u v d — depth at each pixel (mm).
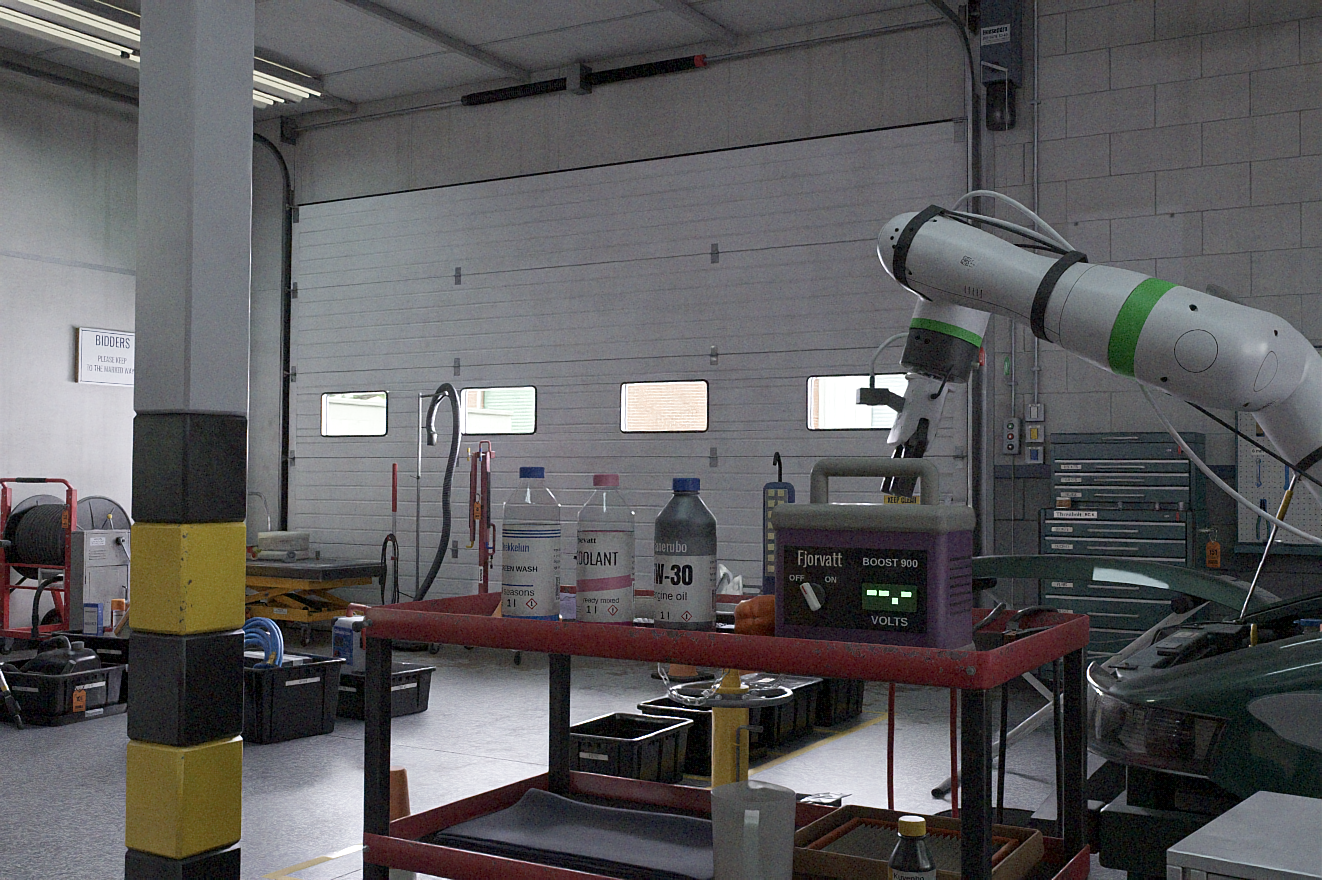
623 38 8016
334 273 9447
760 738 5446
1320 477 1610
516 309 8645
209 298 2445
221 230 2471
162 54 2458
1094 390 6868
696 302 7984
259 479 9832
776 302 7721
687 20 7516
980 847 1549
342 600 8953
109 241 8893
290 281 9707
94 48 7975
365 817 2016
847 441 7477
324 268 9496
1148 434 6391
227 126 2485
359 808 4414
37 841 3992
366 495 9237
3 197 8242
